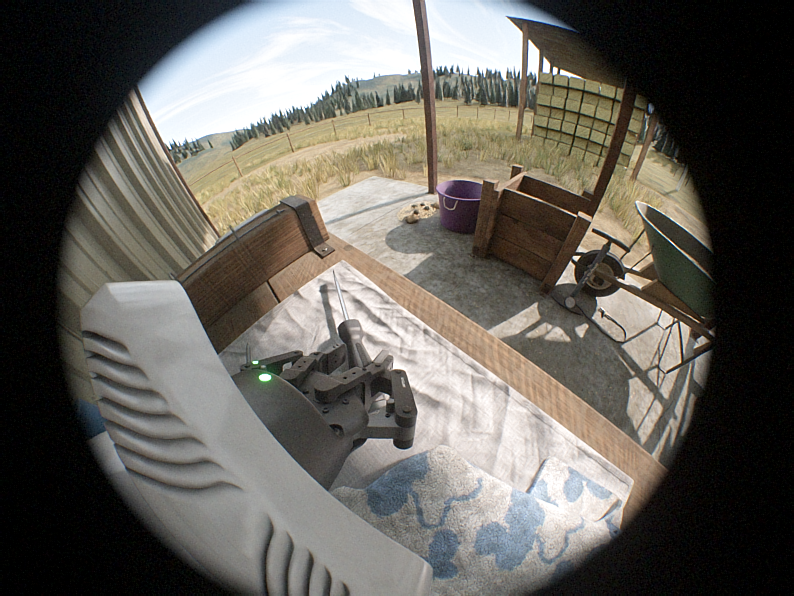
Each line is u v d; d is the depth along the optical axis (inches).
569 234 32.77
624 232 58.95
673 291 18.28
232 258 10.41
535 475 4.42
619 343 32.50
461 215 61.61
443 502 3.88
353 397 4.28
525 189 50.87
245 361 9.12
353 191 109.29
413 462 5.06
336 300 10.85
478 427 6.02
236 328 10.75
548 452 4.78
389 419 3.89
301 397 2.87
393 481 4.62
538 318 42.64
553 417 5.53
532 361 36.67
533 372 6.84
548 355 36.52
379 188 106.13
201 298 9.92
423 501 3.98
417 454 5.39
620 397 25.28
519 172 49.69
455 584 2.07
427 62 44.60
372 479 5.43
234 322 11.10
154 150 28.12
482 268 55.80
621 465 3.29
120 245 10.60
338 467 2.77
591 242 57.06
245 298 12.38
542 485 4.02
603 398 26.85
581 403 5.47
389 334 9.06
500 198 43.31
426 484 4.31
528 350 38.40
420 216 78.21
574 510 3.01
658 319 30.00
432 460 4.88
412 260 61.98
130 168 14.81
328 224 86.27
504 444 5.43
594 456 4.01
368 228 78.09
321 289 11.58
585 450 4.30
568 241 33.82
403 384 4.92
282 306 11.22
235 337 10.30
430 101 57.47
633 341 31.25
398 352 8.44
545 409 5.82
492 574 2.04
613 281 32.82
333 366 7.29
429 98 56.54
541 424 5.48
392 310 9.87
